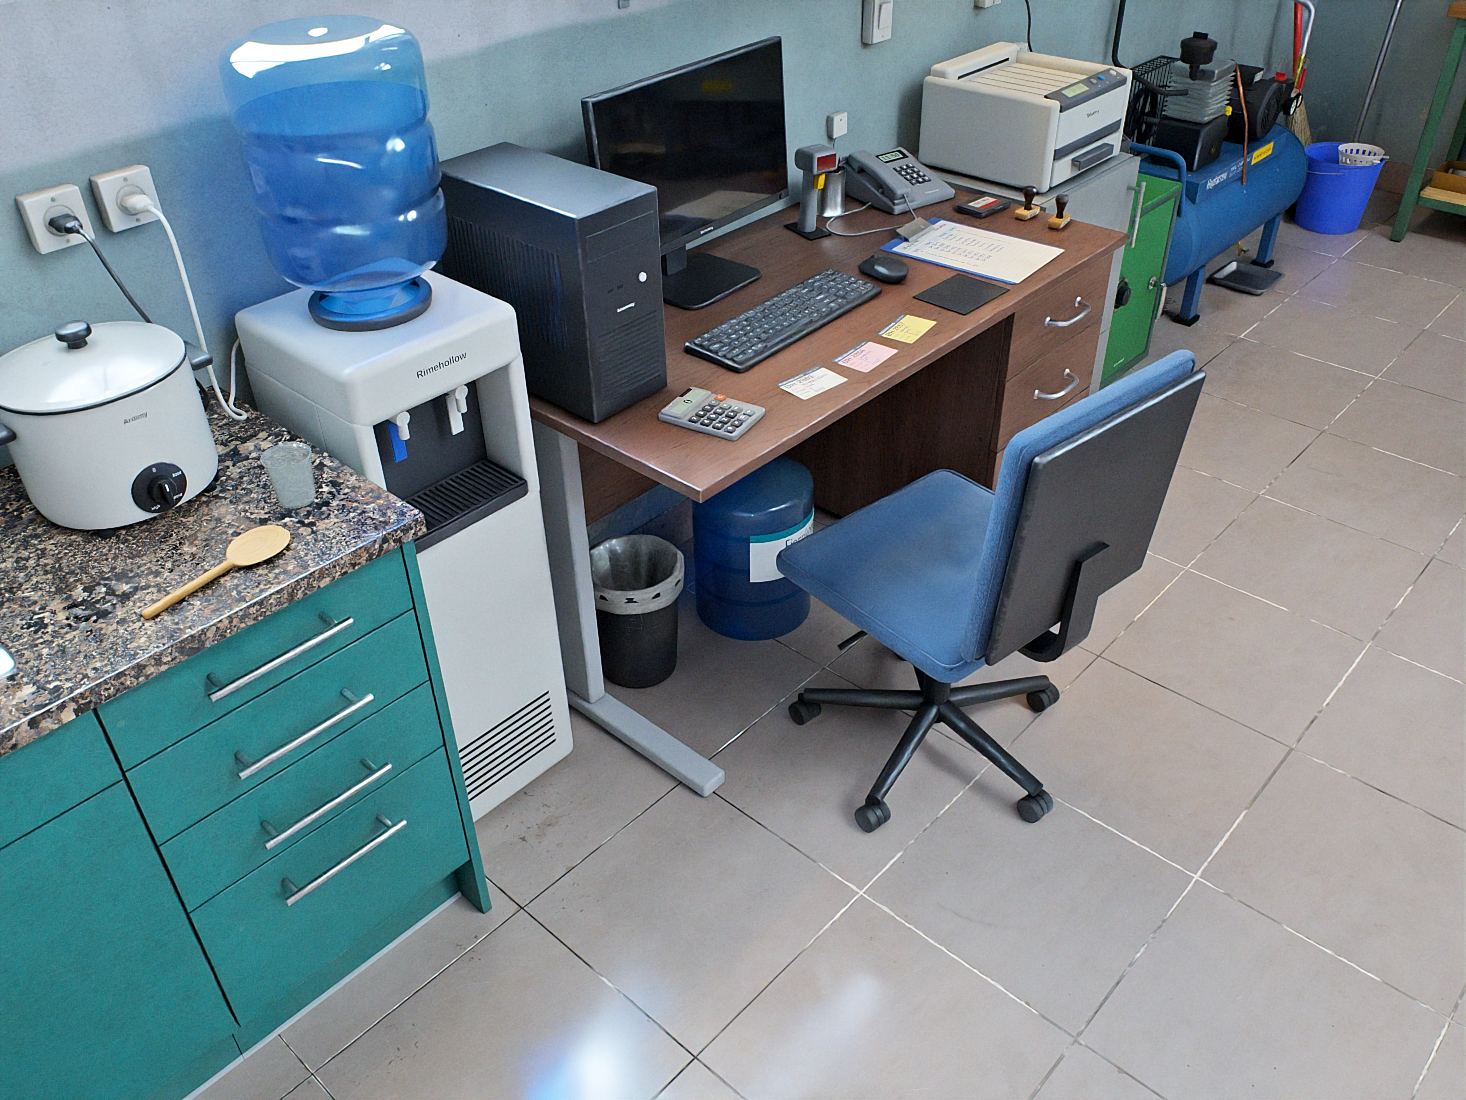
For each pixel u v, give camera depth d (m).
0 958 1.422
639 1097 1.826
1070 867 2.156
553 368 1.979
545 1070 1.865
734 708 2.512
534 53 2.110
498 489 2.010
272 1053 1.899
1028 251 2.526
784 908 2.100
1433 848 2.168
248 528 1.571
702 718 2.490
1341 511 3.038
